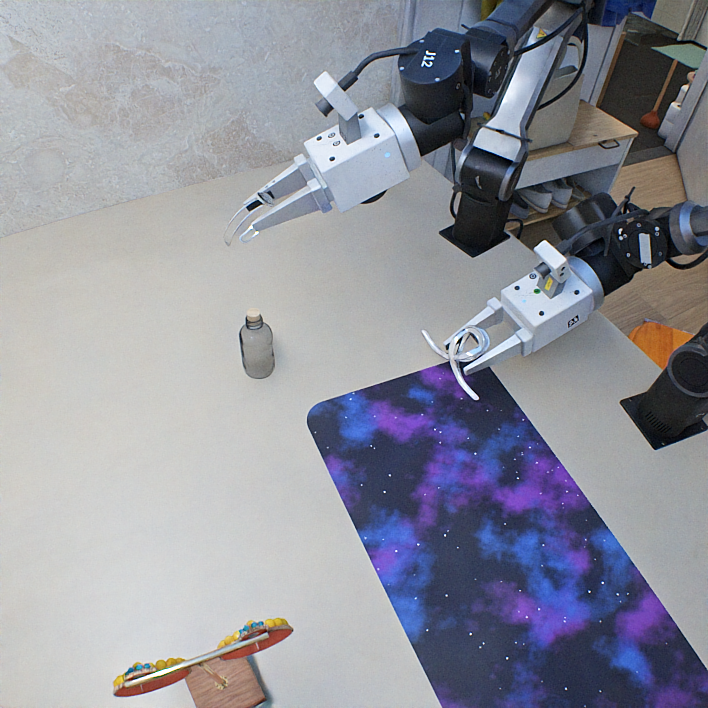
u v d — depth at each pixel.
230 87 0.849
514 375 0.691
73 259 0.800
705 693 0.443
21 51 0.659
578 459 0.612
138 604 0.486
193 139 0.884
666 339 1.916
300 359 0.692
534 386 0.680
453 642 0.477
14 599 0.477
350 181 0.530
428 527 0.551
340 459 0.599
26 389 0.639
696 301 2.153
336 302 0.763
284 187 0.569
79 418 0.617
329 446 0.609
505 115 0.738
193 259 0.810
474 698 0.445
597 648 0.474
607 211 0.586
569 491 0.584
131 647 0.460
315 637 0.477
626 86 3.691
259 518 0.550
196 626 0.477
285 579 0.511
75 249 0.816
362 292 0.779
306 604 0.496
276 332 0.720
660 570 0.526
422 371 0.687
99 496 0.555
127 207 0.893
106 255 0.809
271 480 0.580
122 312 0.732
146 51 0.745
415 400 0.657
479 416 0.645
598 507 0.573
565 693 0.448
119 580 0.499
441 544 0.540
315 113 0.961
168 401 0.640
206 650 0.463
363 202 0.574
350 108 0.485
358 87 0.963
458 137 0.541
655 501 0.579
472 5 1.727
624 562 0.531
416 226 0.889
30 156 0.767
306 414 0.638
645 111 3.414
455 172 0.782
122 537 0.528
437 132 0.522
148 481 0.570
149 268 0.793
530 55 0.707
